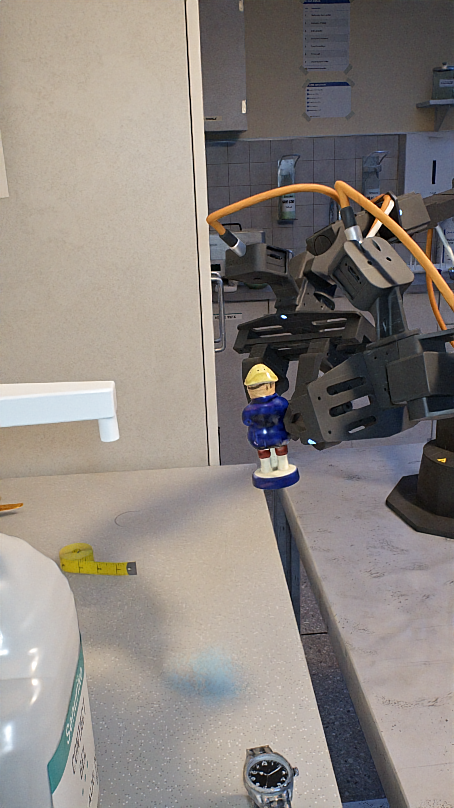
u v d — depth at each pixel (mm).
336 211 3421
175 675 732
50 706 433
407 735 610
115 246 1132
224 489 1150
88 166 1092
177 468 1237
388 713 635
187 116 1079
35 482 1204
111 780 610
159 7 1030
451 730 613
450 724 620
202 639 787
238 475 1200
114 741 652
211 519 1054
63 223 1116
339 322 657
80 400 413
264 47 3184
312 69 3224
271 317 689
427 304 2997
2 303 1149
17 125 1068
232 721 670
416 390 466
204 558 950
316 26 3169
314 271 678
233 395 3069
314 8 3147
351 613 777
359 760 1751
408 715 632
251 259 621
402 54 3229
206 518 1058
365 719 671
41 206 1106
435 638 731
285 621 813
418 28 3199
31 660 440
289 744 641
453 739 604
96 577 916
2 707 418
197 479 1191
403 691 660
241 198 3374
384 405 522
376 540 924
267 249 627
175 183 1108
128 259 1140
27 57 1040
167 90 1066
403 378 476
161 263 1145
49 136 1075
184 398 1219
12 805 415
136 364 1195
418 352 471
